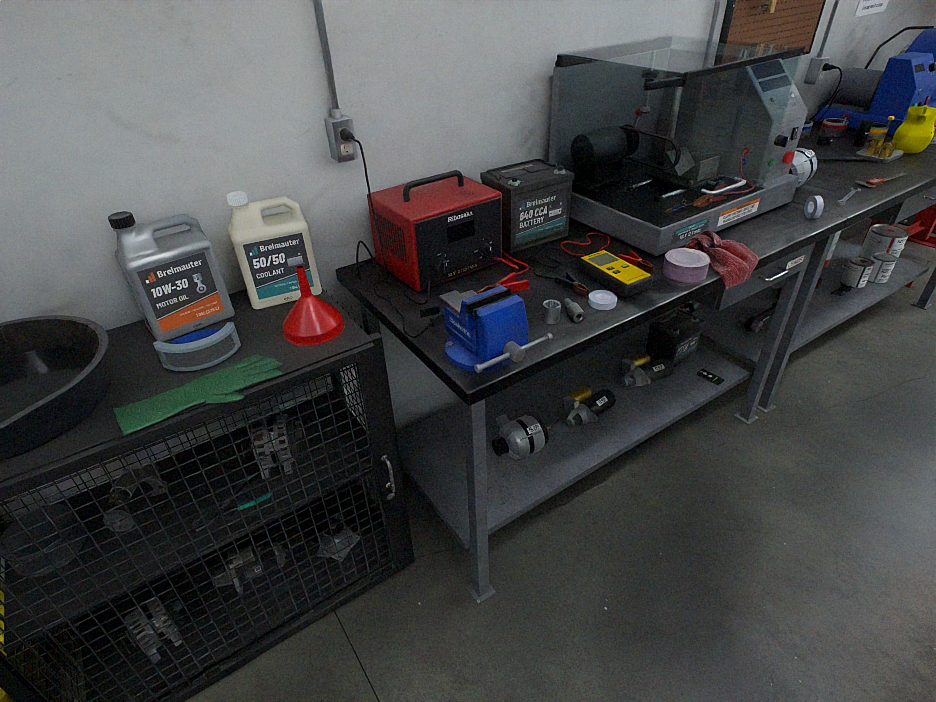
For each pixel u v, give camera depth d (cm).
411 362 206.7
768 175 187.6
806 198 201.5
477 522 157.0
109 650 166.1
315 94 144.3
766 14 222.5
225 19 126.5
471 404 123.4
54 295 133.1
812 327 258.9
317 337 133.7
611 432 208.3
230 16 126.8
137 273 126.5
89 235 131.3
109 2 114.8
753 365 241.2
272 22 131.8
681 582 181.1
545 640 167.5
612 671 160.1
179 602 166.1
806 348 279.4
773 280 185.9
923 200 225.6
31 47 111.6
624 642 166.4
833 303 274.7
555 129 183.4
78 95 118.7
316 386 185.3
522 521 201.6
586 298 151.4
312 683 160.2
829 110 268.5
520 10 165.4
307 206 156.8
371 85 151.2
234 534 144.1
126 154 127.9
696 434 233.9
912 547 189.5
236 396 117.7
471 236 156.7
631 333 259.8
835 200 199.0
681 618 171.8
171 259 129.8
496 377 125.2
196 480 159.2
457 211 149.8
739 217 182.2
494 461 198.5
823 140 247.4
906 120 231.8
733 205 177.0
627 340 255.4
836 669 159.4
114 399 120.3
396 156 164.8
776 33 231.3
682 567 185.3
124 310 143.1
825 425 236.0
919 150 232.6
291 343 135.1
